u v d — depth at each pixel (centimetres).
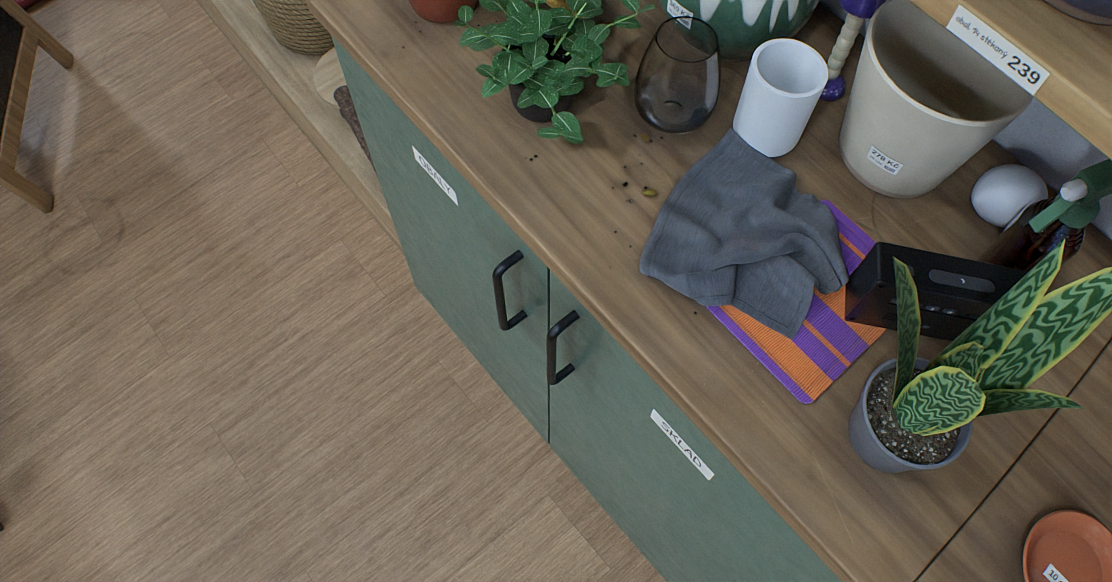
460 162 78.8
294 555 143.1
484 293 111.3
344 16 87.7
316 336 163.8
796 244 72.8
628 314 71.1
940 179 73.5
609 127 80.7
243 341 162.9
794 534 68.9
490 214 85.5
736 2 73.4
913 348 56.9
